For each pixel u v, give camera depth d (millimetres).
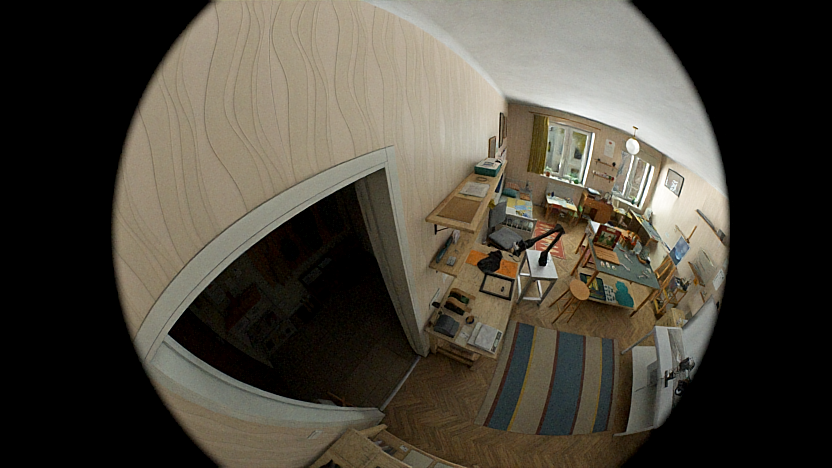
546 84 1044
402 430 964
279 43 122
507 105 3098
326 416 466
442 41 523
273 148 224
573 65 452
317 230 2293
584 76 517
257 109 165
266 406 222
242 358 847
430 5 257
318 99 261
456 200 925
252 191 211
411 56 423
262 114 178
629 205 2342
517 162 3888
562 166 3359
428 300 1178
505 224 2961
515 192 3657
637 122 682
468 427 938
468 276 1660
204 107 73
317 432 360
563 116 2582
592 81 521
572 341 1388
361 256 3006
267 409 213
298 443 249
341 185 379
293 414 300
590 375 921
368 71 328
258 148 197
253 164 199
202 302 758
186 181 89
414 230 763
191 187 101
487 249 1940
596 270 1402
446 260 1024
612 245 1520
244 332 1269
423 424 1019
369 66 322
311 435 324
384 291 2482
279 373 1292
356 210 2593
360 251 2886
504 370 1387
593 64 319
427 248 932
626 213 2397
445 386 1359
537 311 1897
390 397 1278
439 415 1093
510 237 2569
